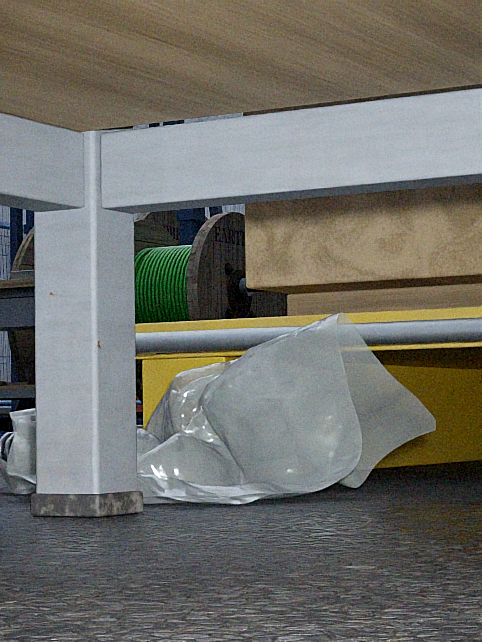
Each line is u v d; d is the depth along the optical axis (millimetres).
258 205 1398
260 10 609
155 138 844
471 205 1302
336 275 1358
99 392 852
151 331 1362
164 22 625
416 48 676
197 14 614
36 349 869
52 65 697
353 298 1433
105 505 849
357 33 648
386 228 1338
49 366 865
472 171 758
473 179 774
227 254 5957
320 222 1368
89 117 818
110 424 860
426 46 673
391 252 1335
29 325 7464
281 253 1385
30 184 816
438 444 1704
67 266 862
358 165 786
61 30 635
